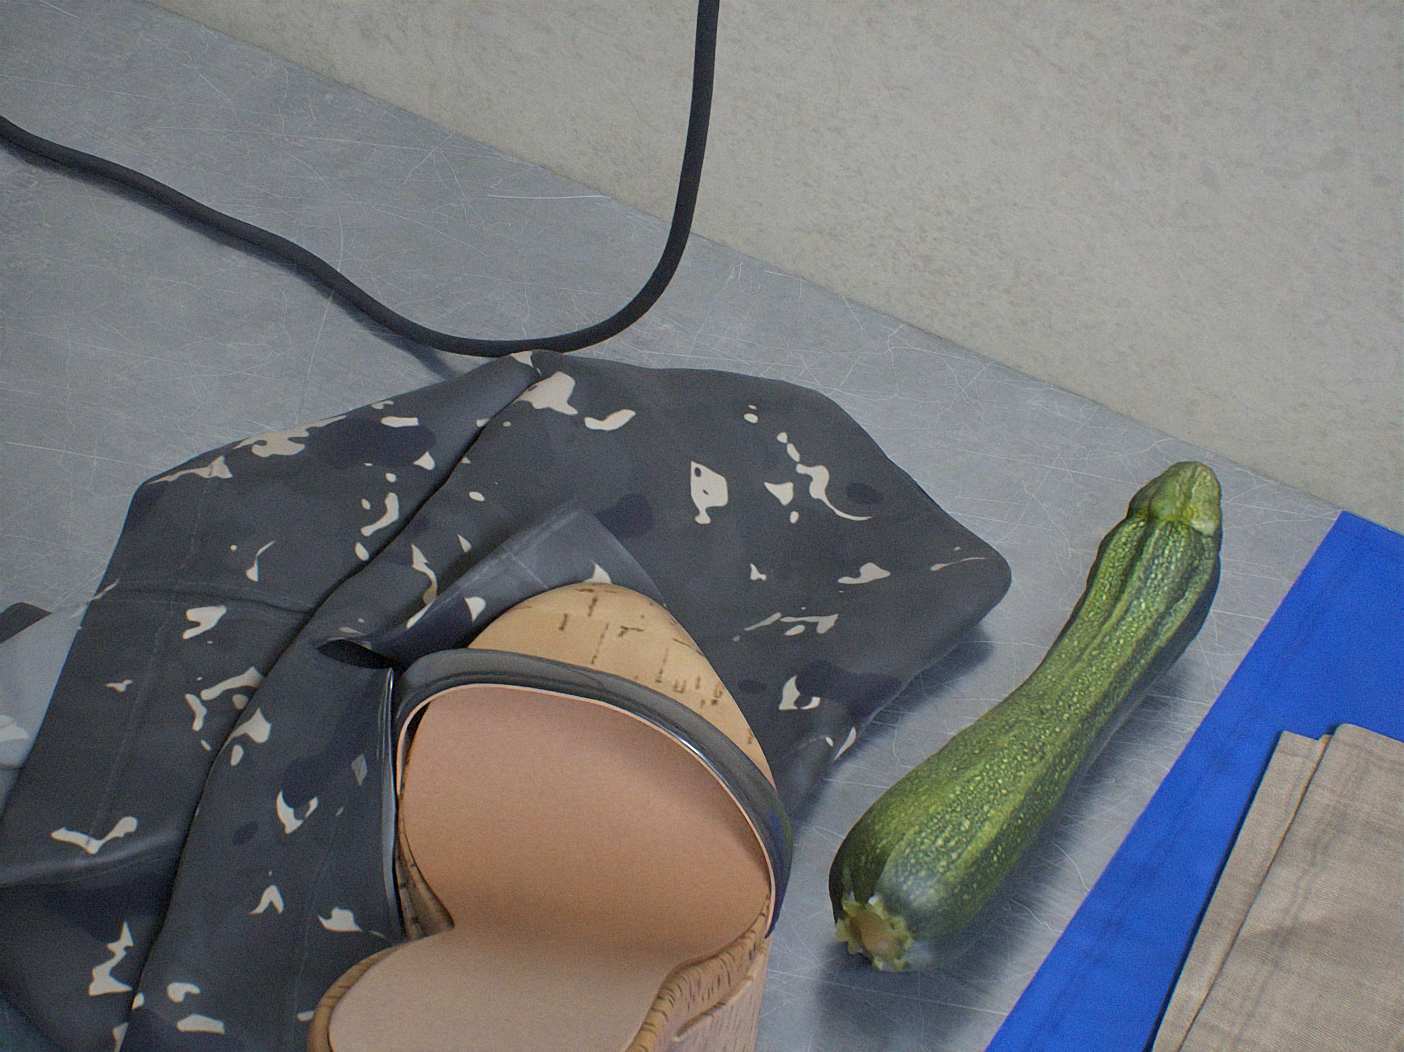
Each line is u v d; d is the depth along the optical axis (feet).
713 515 2.485
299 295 2.724
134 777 2.208
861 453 2.576
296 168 2.866
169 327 2.682
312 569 2.405
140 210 2.806
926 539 2.487
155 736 2.245
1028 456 2.604
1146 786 2.324
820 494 2.535
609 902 1.916
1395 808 2.295
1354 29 2.378
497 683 1.938
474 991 1.574
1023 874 2.171
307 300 2.719
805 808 2.291
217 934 2.060
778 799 1.975
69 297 2.707
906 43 2.648
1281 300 2.588
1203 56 2.476
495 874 1.937
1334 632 2.455
